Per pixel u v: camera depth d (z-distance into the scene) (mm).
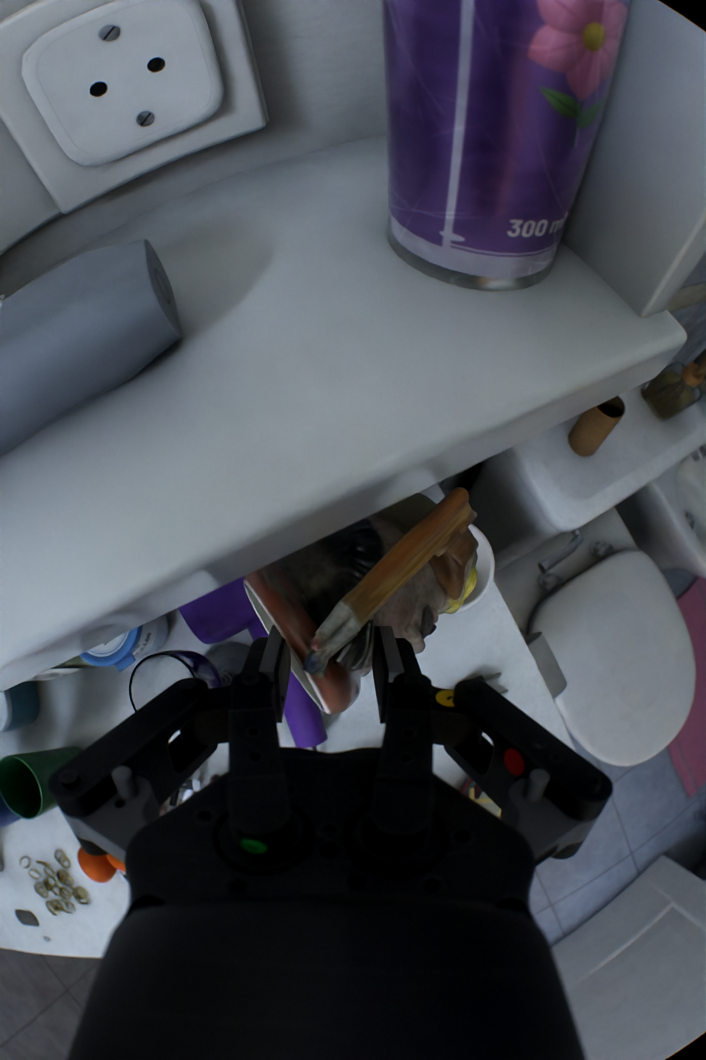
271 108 107
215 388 99
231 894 54
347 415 93
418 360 95
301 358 99
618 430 489
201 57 67
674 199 58
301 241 113
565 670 713
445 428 90
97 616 89
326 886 57
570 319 96
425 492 440
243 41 68
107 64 57
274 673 131
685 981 343
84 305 75
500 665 384
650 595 725
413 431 90
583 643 720
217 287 110
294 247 112
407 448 90
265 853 63
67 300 76
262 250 113
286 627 150
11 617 89
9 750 403
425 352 96
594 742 666
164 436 97
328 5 67
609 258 92
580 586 753
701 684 1024
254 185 127
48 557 92
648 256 78
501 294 100
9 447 95
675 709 651
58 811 377
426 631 185
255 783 74
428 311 100
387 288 103
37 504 97
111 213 123
